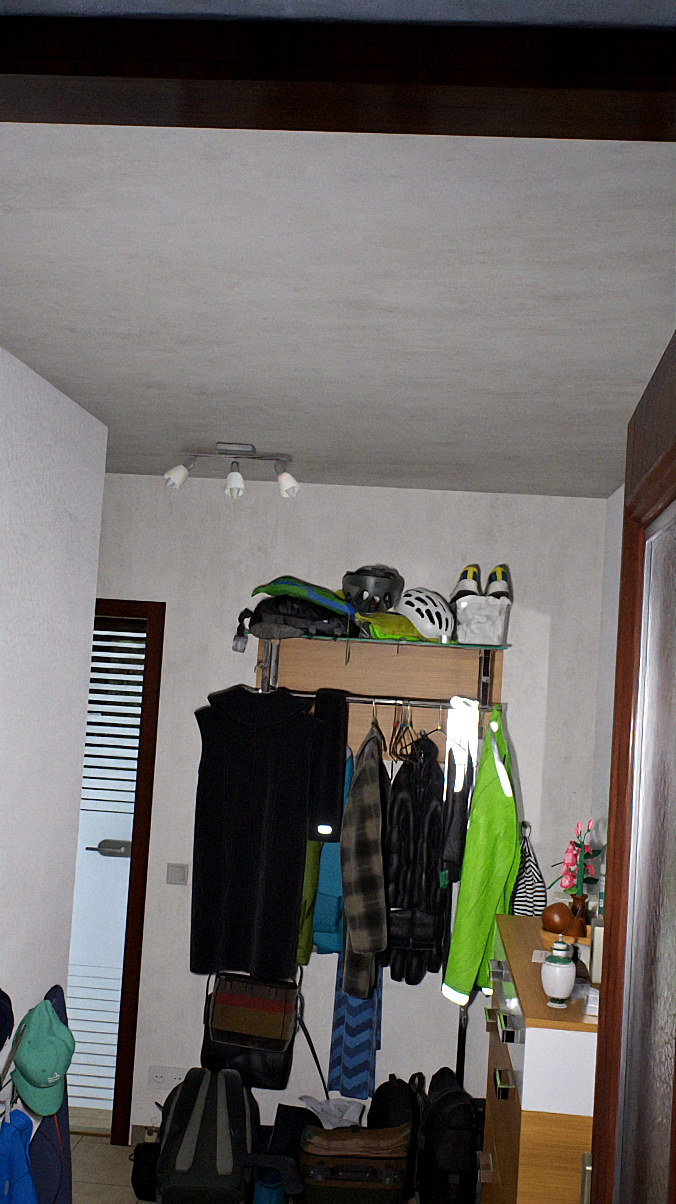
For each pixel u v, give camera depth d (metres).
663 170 1.568
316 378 2.844
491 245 1.883
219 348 2.621
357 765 4.133
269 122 0.878
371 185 1.676
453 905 4.208
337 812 4.144
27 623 3.001
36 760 3.139
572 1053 2.665
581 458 3.671
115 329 2.518
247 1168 3.874
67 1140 3.200
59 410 3.160
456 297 2.158
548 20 0.804
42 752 3.185
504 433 3.360
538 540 4.466
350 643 4.470
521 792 4.419
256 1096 4.424
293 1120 4.097
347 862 3.863
